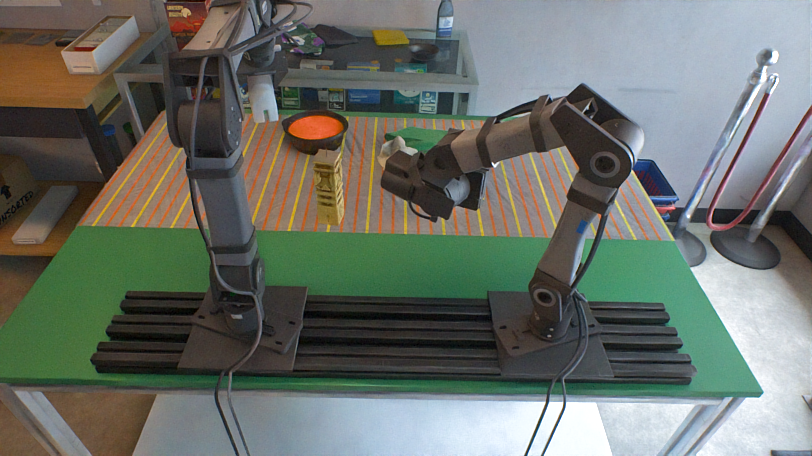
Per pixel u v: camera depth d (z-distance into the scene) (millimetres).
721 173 2468
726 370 922
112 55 1805
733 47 2063
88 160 2453
